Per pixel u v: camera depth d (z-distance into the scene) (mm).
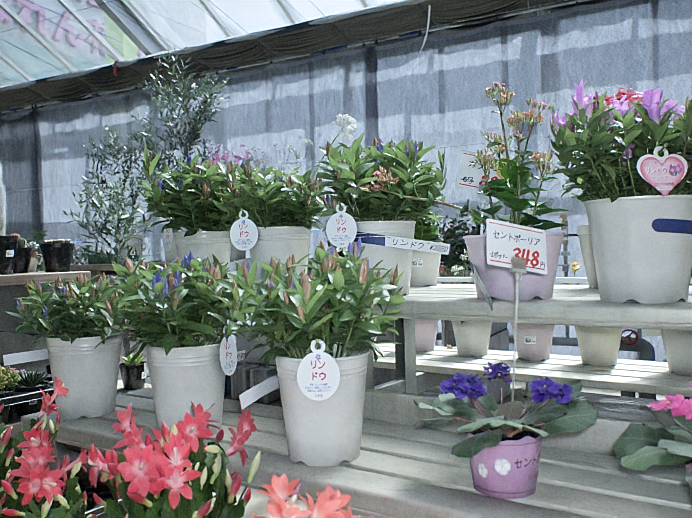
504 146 1283
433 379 1868
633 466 719
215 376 1171
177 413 1149
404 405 1230
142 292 1141
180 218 1631
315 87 4684
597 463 977
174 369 1140
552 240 1154
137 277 1180
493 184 1256
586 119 1034
